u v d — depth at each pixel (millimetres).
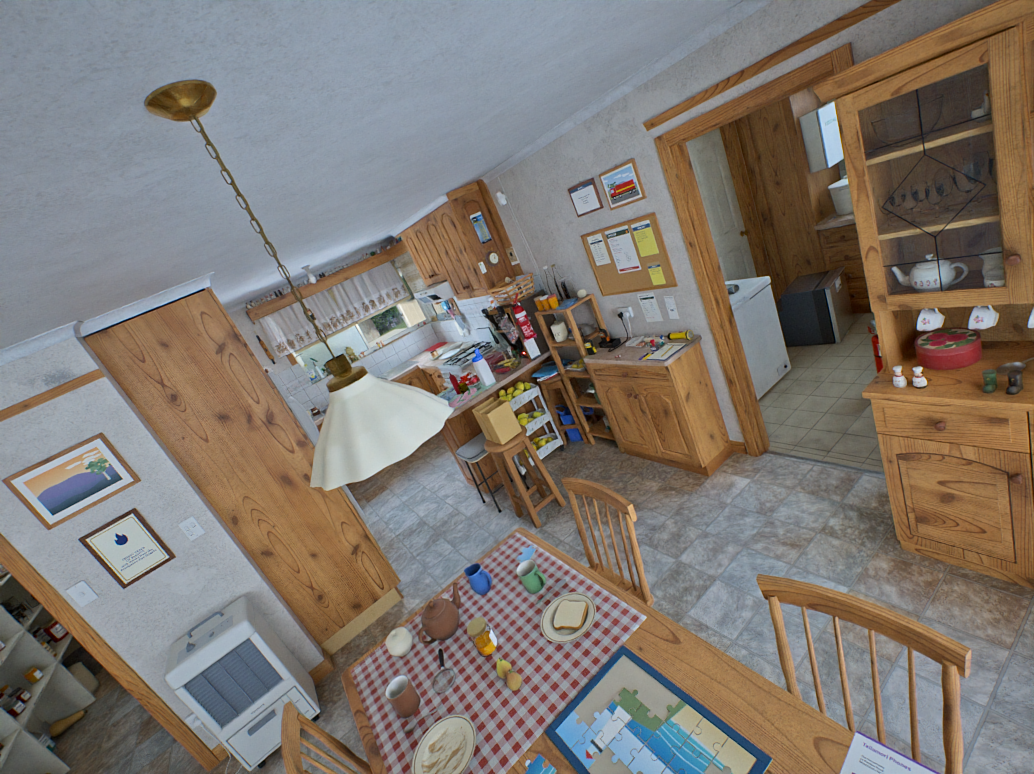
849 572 2163
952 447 1742
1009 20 1233
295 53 805
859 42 1723
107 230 1232
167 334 2530
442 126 1723
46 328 2081
